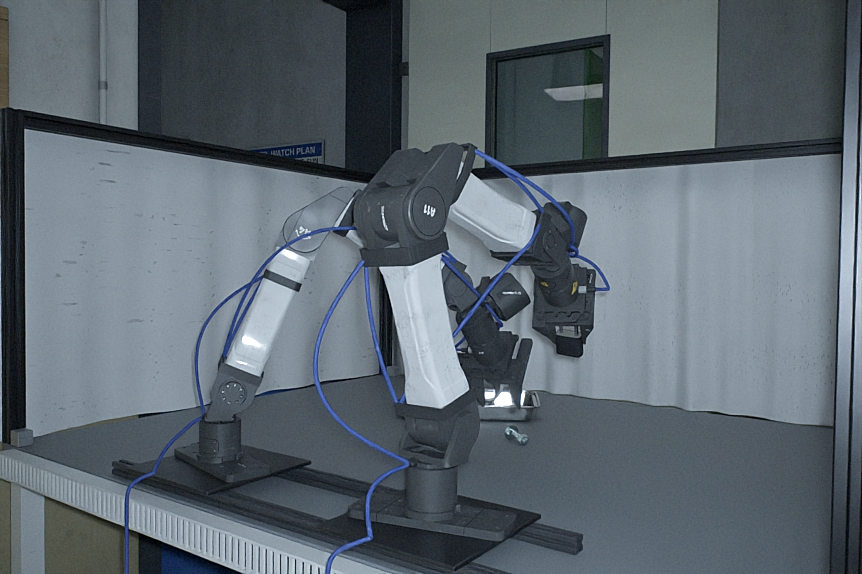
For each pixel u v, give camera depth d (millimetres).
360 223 804
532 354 1936
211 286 1695
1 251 1289
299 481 1076
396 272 795
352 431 816
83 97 1536
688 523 926
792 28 2755
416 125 2441
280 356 1901
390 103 2496
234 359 1055
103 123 1550
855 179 514
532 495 1033
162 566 1998
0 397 1309
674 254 1722
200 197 1657
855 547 523
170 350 1601
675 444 1348
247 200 1771
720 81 2898
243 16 3230
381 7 2508
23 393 1302
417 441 870
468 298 1123
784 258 1560
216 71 3332
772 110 2798
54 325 1388
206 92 3372
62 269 1401
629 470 1168
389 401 1748
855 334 521
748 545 854
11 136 1273
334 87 2954
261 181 1812
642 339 1762
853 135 514
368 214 792
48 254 1374
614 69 2094
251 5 3202
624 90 2080
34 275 1348
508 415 1526
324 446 1302
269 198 1846
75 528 1545
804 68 2735
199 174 1654
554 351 1885
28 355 1340
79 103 1529
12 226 1279
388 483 1083
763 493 1055
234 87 3270
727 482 1108
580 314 1077
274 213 1865
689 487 1080
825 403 1529
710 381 1676
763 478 1132
